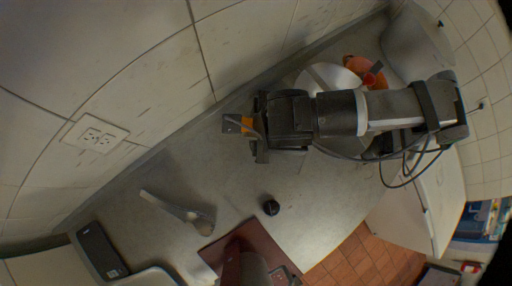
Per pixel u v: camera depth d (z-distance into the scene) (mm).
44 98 110
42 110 116
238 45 286
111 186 382
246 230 421
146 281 371
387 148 351
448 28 325
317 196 448
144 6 127
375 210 919
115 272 358
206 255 401
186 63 244
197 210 444
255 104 367
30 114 102
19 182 124
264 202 448
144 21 142
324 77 389
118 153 316
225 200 451
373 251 1068
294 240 416
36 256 194
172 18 161
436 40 296
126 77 186
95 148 238
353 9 435
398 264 963
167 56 207
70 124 166
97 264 360
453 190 415
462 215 886
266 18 260
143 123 297
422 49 367
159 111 303
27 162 128
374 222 989
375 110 158
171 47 198
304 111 194
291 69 530
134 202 446
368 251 1076
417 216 519
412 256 954
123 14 119
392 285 875
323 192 450
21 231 167
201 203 449
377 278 956
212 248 407
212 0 171
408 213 591
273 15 263
